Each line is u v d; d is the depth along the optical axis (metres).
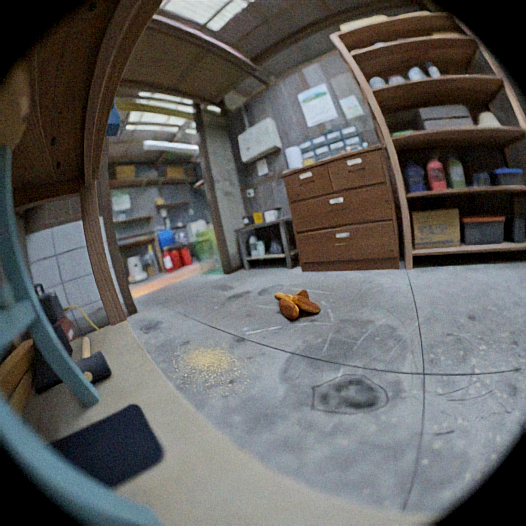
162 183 3.734
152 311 1.181
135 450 0.103
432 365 0.270
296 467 0.178
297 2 0.513
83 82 0.128
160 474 0.082
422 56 0.359
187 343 0.690
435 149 0.761
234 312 0.937
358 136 1.033
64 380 0.132
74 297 0.821
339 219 1.111
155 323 0.951
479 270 0.512
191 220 4.378
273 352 0.548
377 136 1.037
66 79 0.092
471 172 0.614
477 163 0.549
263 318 0.806
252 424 0.294
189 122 2.408
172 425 0.152
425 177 0.827
